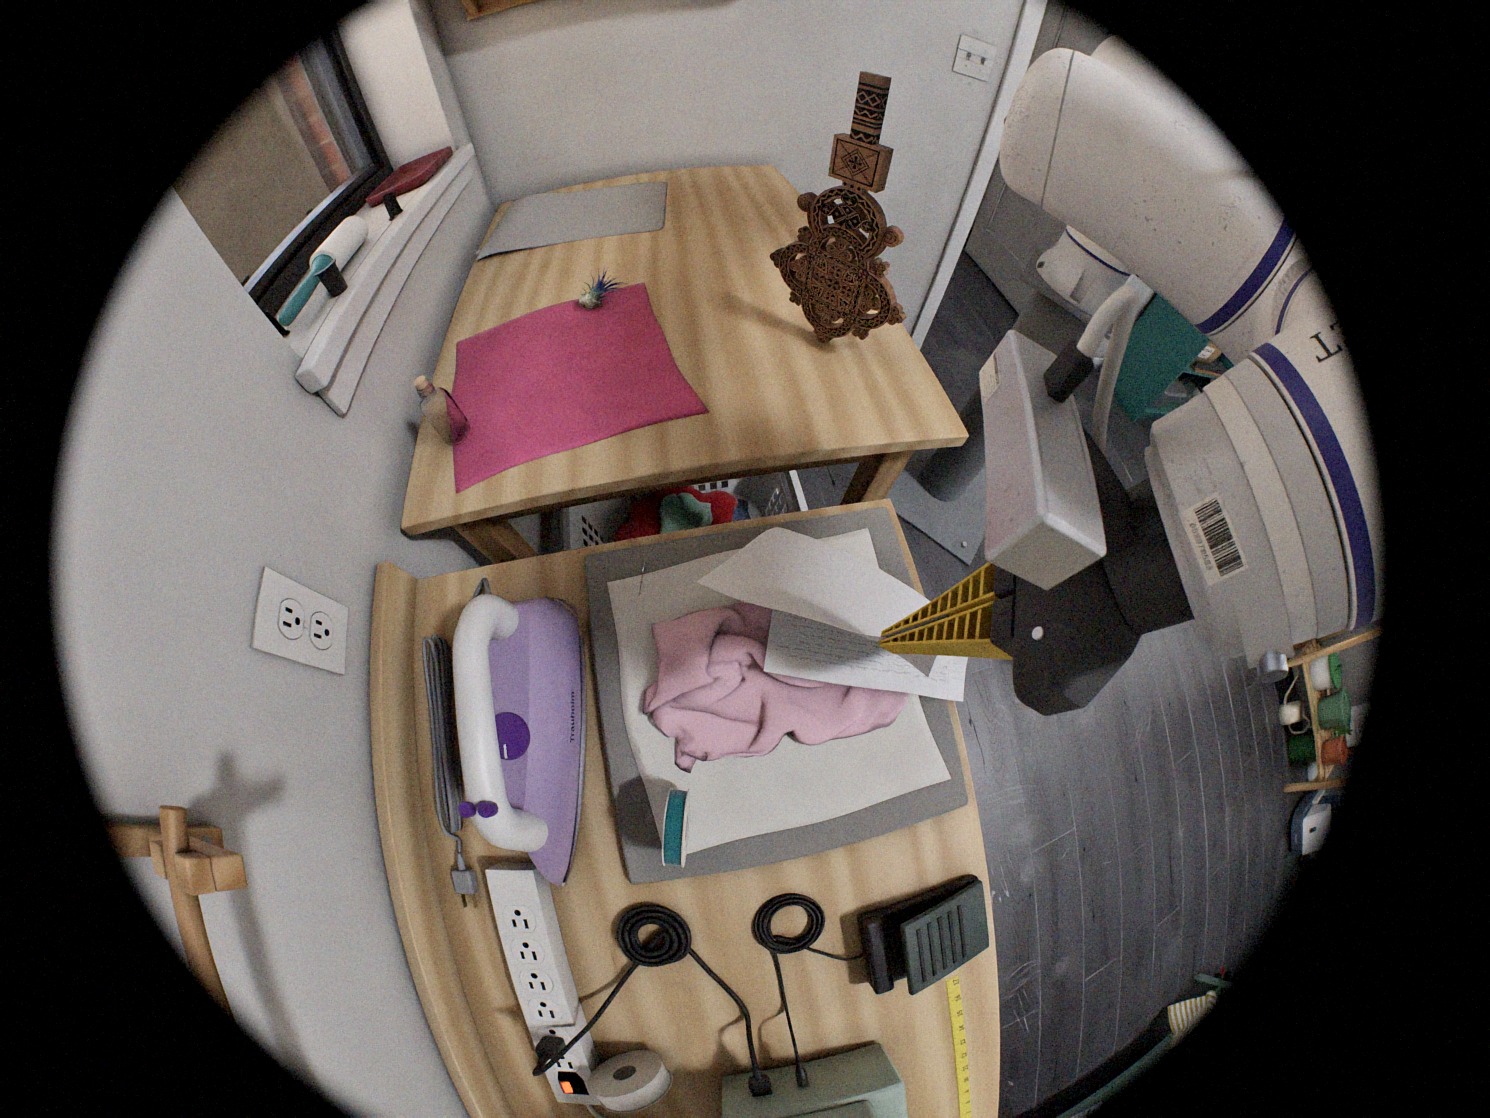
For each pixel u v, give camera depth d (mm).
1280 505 53
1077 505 87
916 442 478
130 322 88
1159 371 1286
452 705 411
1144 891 801
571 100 594
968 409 1033
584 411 488
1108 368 93
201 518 180
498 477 457
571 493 457
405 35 273
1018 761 1038
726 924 333
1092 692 132
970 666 1152
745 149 790
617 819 364
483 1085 210
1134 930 746
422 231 477
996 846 948
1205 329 111
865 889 343
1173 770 959
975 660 1158
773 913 332
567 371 516
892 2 388
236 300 187
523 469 460
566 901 339
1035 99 89
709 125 717
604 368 515
